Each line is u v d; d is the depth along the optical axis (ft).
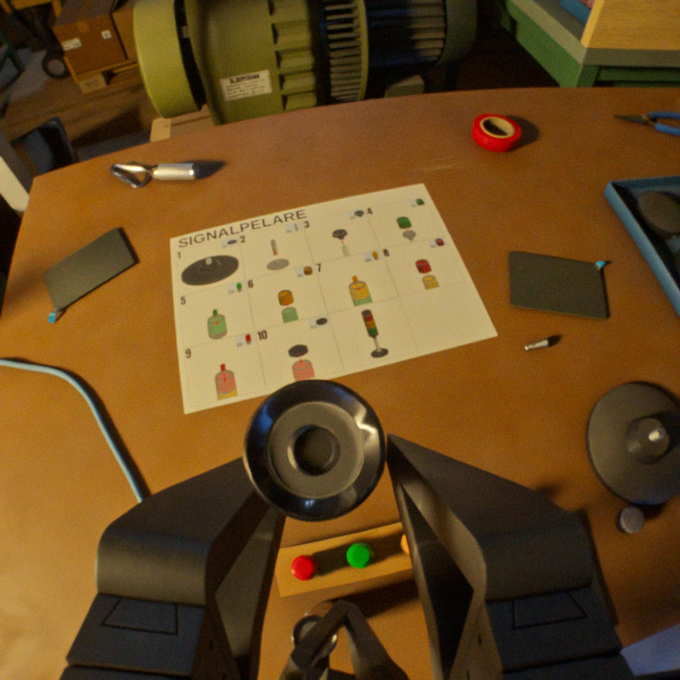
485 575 0.211
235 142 1.877
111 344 1.417
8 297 1.520
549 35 2.390
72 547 1.109
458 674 0.243
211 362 1.382
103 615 0.193
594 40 2.077
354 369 1.368
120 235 1.625
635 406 1.259
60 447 1.249
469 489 0.294
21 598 1.032
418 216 1.649
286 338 1.419
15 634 0.987
